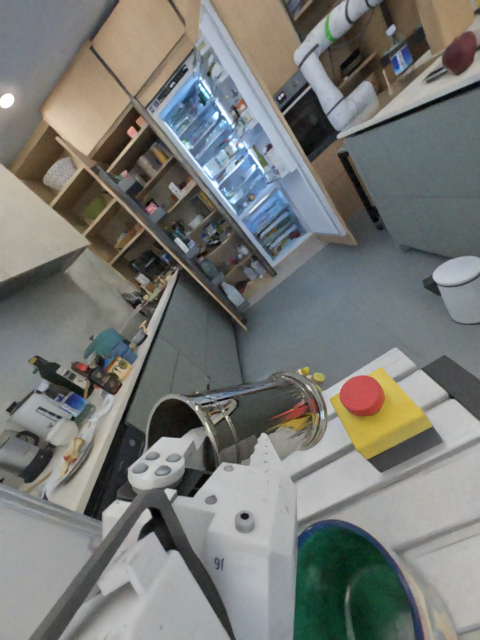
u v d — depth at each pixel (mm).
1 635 352
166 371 1242
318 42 1485
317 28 1476
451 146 946
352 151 1504
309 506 285
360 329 1629
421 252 1723
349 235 2104
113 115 2064
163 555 56
